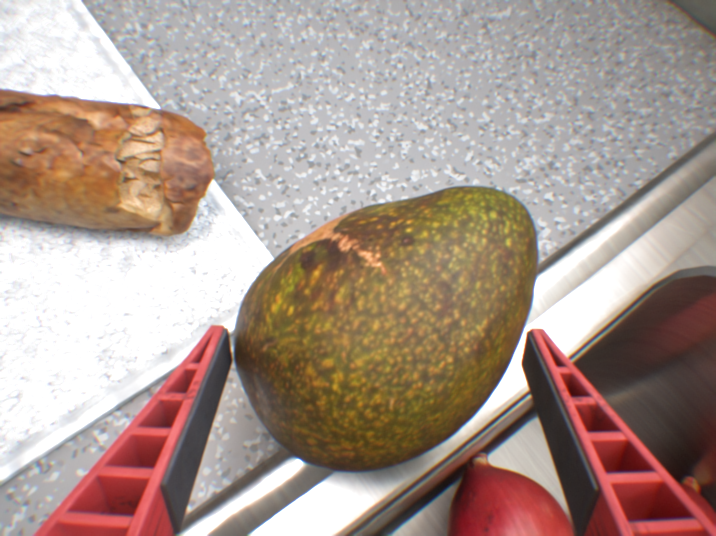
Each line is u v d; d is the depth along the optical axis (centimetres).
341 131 26.0
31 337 20.6
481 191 15.3
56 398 19.6
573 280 22.8
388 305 13.1
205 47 28.0
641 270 23.3
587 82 28.3
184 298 21.6
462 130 26.4
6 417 19.2
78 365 20.2
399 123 26.4
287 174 24.8
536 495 29.6
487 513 29.0
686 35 30.6
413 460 19.5
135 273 22.0
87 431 19.6
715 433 30.2
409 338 13.0
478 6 30.4
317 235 15.7
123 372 20.2
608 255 23.5
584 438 11.6
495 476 31.0
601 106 27.6
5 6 28.5
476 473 32.0
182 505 11.6
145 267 22.1
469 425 20.1
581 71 28.7
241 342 15.1
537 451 36.6
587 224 24.5
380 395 13.0
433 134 26.2
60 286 21.5
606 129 27.0
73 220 21.1
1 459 18.6
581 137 26.6
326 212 24.0
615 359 32.3
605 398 36.8
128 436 11.7
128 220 21.0
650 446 35.8
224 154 25.1
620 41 29.9
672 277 23.5
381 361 12.9
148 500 10.2
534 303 22.2
